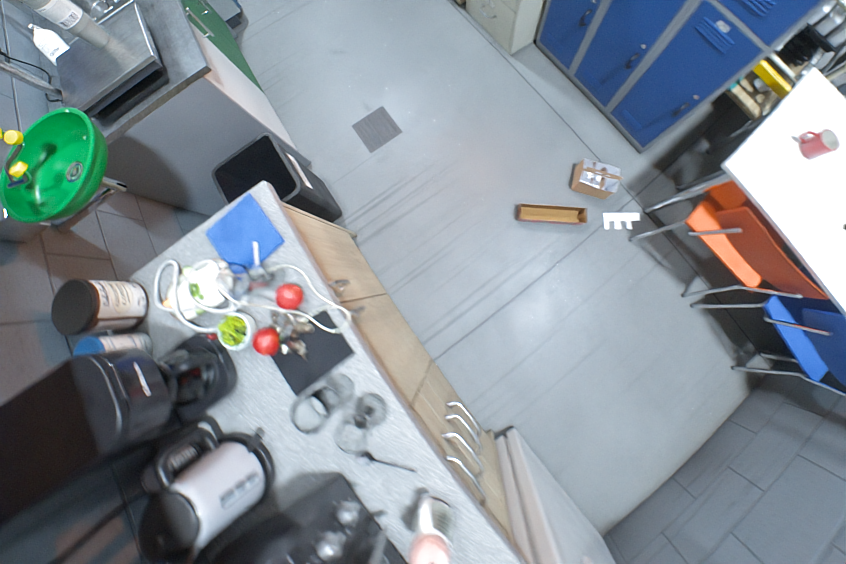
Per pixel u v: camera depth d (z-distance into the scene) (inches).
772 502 36.45
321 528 19.38
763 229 34.98
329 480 25.77
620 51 58.85
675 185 69.62
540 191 70.14
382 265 66.37
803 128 41.87
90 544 18.94
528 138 73.85
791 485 36.59
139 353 21.28
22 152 26.77
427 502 23.19
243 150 50.98
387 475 25.91
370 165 72.91
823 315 34.43
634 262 65.04
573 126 74.46
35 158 27.75
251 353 29.28
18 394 17.14
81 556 18.43
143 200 48.14
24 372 21.39
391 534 24.24
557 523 32.80
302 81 80.05
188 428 27.01
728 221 40.37
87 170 25.32
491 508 31.07
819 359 41.93
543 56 80.31
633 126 68.04
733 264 47.22
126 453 20.30
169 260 31.73
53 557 17.71
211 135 48.85
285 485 25.57
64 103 34.84
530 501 34.41
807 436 40.31
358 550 20.35
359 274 50.97
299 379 28.46
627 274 64.38
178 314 28.70
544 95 77.02
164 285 31.30
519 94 77.25
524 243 66.96
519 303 63.47
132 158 41.99
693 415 55.43
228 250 31.99
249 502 22.76
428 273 65.69
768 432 45.56
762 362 57.50
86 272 31.69
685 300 62.29
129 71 35.95
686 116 54.47
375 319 43.42
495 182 71.00
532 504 33.70
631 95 63.22
